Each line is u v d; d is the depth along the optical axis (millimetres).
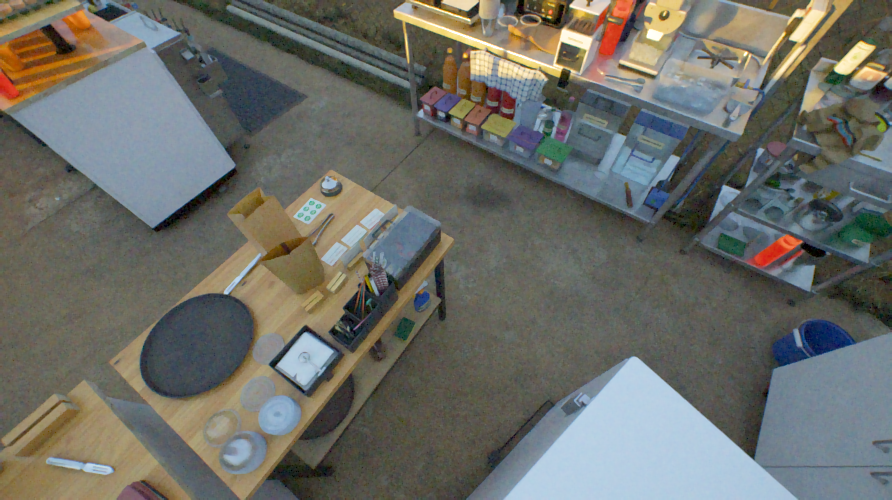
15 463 947
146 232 2254
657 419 910
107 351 1867
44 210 2349
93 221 2301
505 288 2040
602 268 2104
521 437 1650
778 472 1339
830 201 1767
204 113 2262
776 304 1981
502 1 2003
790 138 1414
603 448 877
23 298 2025
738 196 1715
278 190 2426
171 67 1999
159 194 2079
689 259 2132
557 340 1883
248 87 3005
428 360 1834
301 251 1064
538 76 1717
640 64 1635
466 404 1724
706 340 1879
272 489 1375
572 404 1014
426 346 1871
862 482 1051
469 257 2147
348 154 2600
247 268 1230
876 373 1192
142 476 930
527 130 2272
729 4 1646
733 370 1799
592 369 1806
